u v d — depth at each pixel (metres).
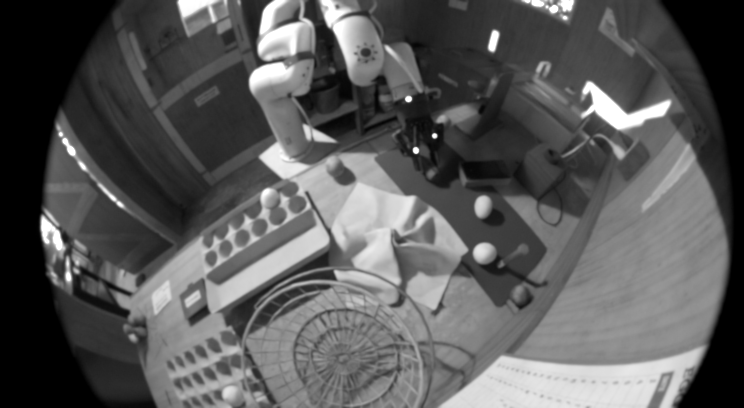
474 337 0.328
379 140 0.563
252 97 1.284
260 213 0.445
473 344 0.321
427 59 1.521
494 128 0.600
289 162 0.633
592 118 0.923
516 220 0.444
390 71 0.380
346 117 1.995
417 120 0.433
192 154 1.218
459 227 0.435
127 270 0.908
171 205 1.284
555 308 0.254
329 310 0.353
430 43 1.779
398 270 0.370
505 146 0.573
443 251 0.364
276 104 0.466
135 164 0.801
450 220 0.442
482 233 0.428
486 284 0.374
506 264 0.393
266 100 0.442
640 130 0.322
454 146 0.559
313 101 1.417
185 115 0.968
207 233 0.379
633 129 0.410
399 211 0.447
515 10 0.880
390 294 0.356
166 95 0.736
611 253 0.207
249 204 0.416
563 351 0.151
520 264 0.392
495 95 0.501
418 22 1.494
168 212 1.205
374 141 0.561
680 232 0.062
